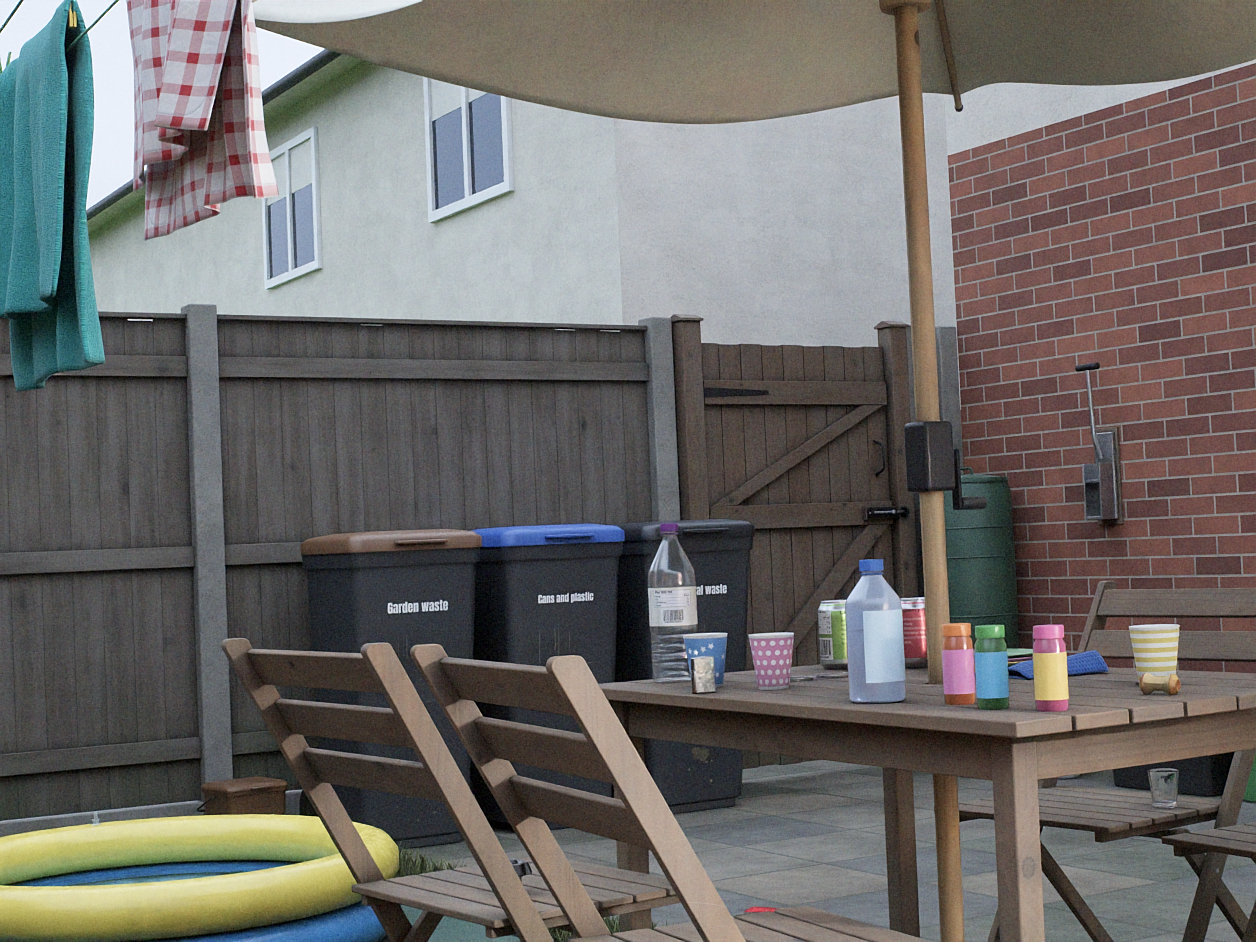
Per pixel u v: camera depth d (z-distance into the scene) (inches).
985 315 314.58
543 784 92.71
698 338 290.57
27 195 101.55
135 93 86.03
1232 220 268.92
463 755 243.94
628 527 261.86
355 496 264.38
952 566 299.46
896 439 309.59
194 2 74.85
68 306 100.70
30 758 238.19
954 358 320.18
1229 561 270.44
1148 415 283.53
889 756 101.16
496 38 131.55
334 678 105.55
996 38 150.87
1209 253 272.72
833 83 150.11
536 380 280.39
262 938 165.52
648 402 289.97
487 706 253.80
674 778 260.90
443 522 271.13
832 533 304.06
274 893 165.84
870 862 215.68
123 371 247.43
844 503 304.43
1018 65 152.68
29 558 239.66
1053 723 91.16
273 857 202.32
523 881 114.94
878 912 186.61
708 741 116.43
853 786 282.06
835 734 105.27
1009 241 309.23
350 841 116.54
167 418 251.04
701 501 289.06
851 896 195.63
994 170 312.04
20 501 240.37
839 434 304.83
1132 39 135.31
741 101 144.18
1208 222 272.77
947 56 155.31
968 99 317.26
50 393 243.18
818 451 303.52
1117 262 288.49
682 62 137.48
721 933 81.78
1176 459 278.86
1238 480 268.80
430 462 270.68
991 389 313.60
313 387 262.06
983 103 314.05
